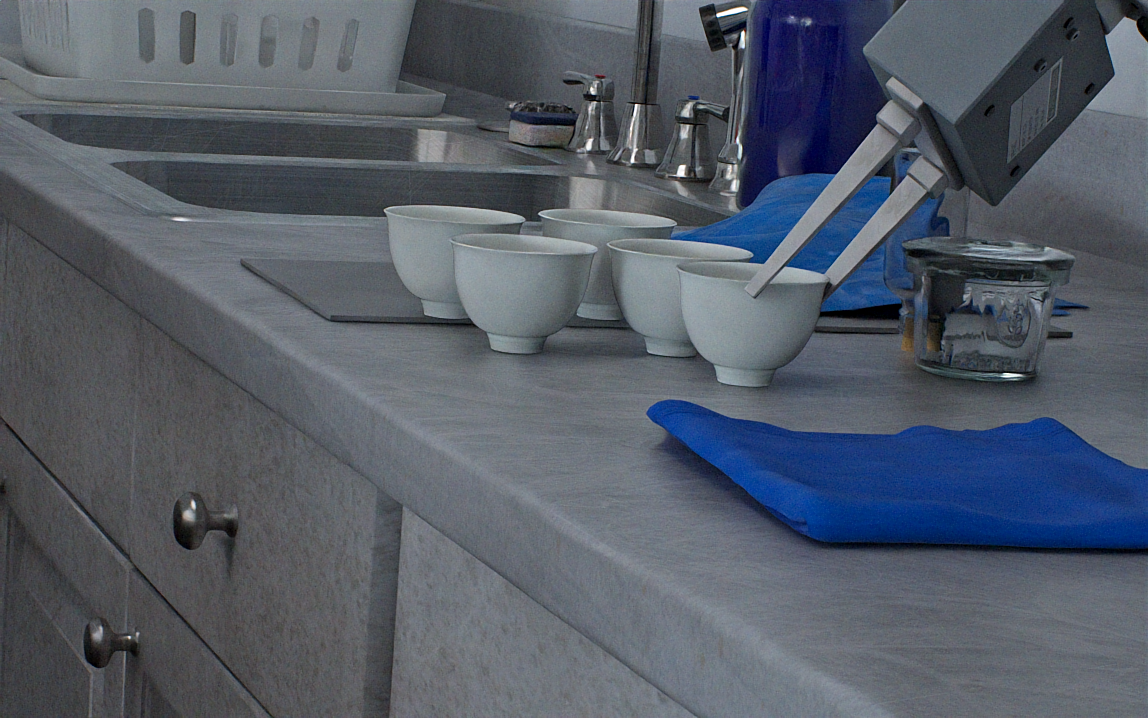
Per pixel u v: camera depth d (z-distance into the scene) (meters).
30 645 2.067
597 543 0.991
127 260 1.677
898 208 1.360
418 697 1.241
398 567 1.314
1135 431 1.281
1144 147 1.817
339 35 2.692
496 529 1.082
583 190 2.287
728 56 2.411
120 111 2.560
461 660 1.189
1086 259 1.876
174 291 1.567
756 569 0.959
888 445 1.153
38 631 2.040
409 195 2.253
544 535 1.035
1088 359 1.489
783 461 1.088
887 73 1.272
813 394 1.319
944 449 1.147
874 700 0.807
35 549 2.106
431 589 1.226
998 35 1.258
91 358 1.881
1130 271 1.826
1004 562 0.996
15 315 2.135
